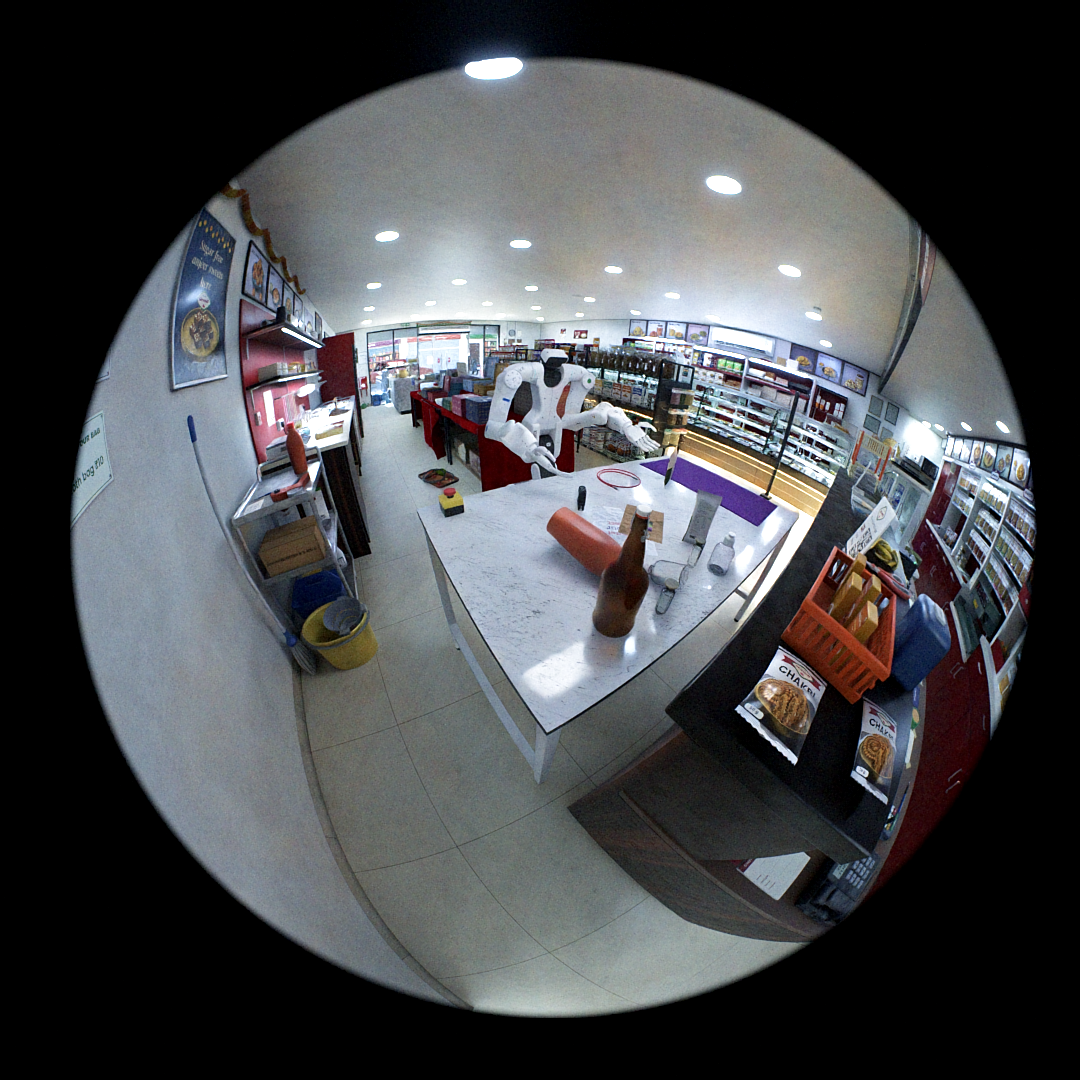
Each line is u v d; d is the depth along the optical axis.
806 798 0.102
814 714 0.149
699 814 0.211
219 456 0.696
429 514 0.941
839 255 0.575
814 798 0.098
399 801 0.735
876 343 1.394
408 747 0.946
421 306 4.860
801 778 0.118
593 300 4.674
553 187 0.943
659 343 5.840
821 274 0.956
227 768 0.249
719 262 1.665
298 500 0.936
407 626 1.489
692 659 1.417
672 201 0.902
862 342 1.652
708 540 0.916
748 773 0.150
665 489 1.228
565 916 0.398
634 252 1.984
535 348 4.219
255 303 0.761
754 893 0.125
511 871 0.567
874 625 0.151
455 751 0.974
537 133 0.384
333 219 0.748
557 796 0.853
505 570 0.742
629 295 3.878
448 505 0.911
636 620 0.629
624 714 1.169
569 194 1.028
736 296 2.457
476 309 6.048
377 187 0.598
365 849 0.503
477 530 0.881
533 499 1.064
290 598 1.323
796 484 3.155
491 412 1.329
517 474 2.719
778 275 1.395
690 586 0.727
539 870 0.579
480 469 2.723
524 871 0.572
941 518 1.397
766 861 0.174
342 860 0.400
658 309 4.550
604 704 1.214
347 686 1.116
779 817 0.120
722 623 1.626
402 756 0.906
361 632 1.177
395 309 4.663
